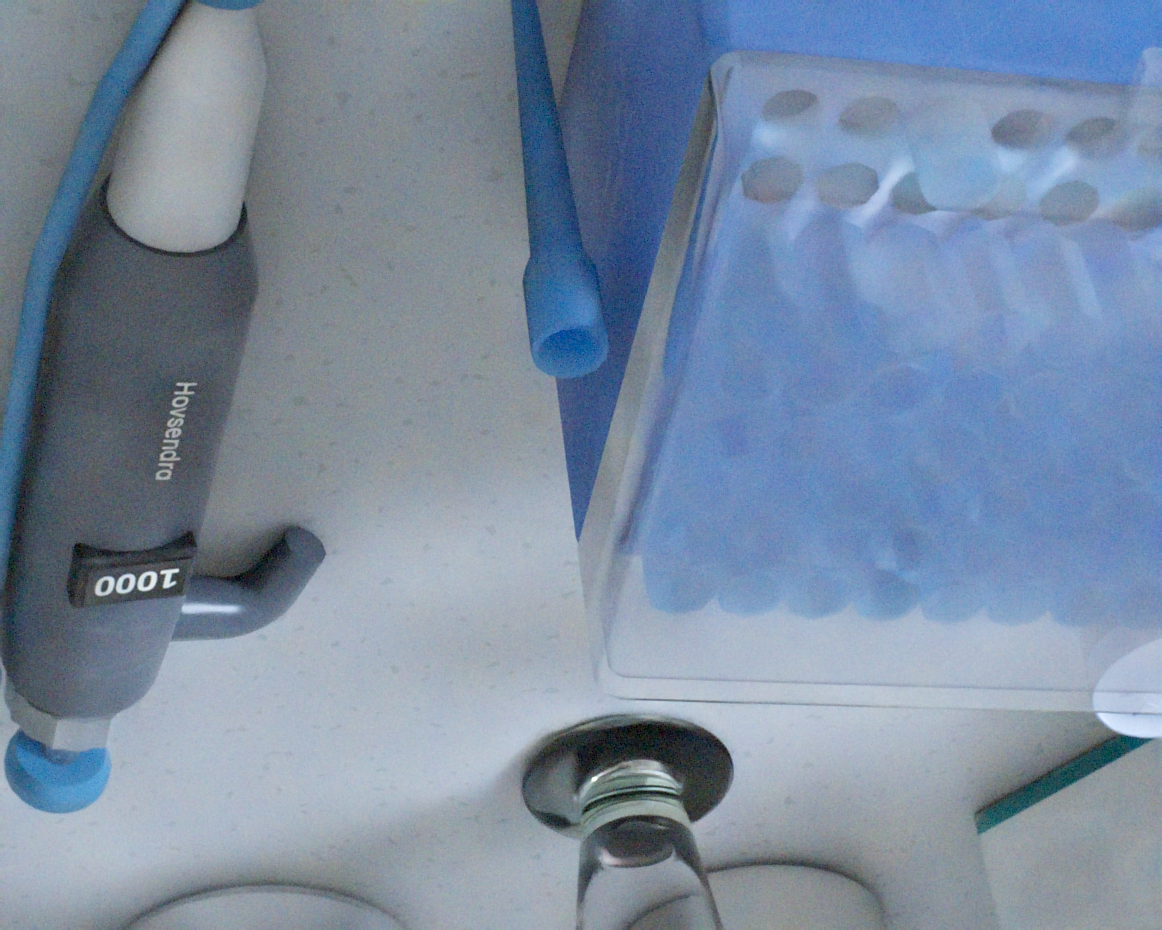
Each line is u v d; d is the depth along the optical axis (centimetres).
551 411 42.4
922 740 50.3
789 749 50.1
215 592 43.5
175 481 38.8
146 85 34.3
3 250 38.6
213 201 35.4
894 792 51.5
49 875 50.9
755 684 48.4
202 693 47.0
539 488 43.8
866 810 51.9
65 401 37.7
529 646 46.9
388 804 50.2
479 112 37.6
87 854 50.5
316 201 38.5
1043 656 48.7
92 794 45.4
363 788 49.7
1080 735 50.7
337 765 49.1
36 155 37.3
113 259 35.9
